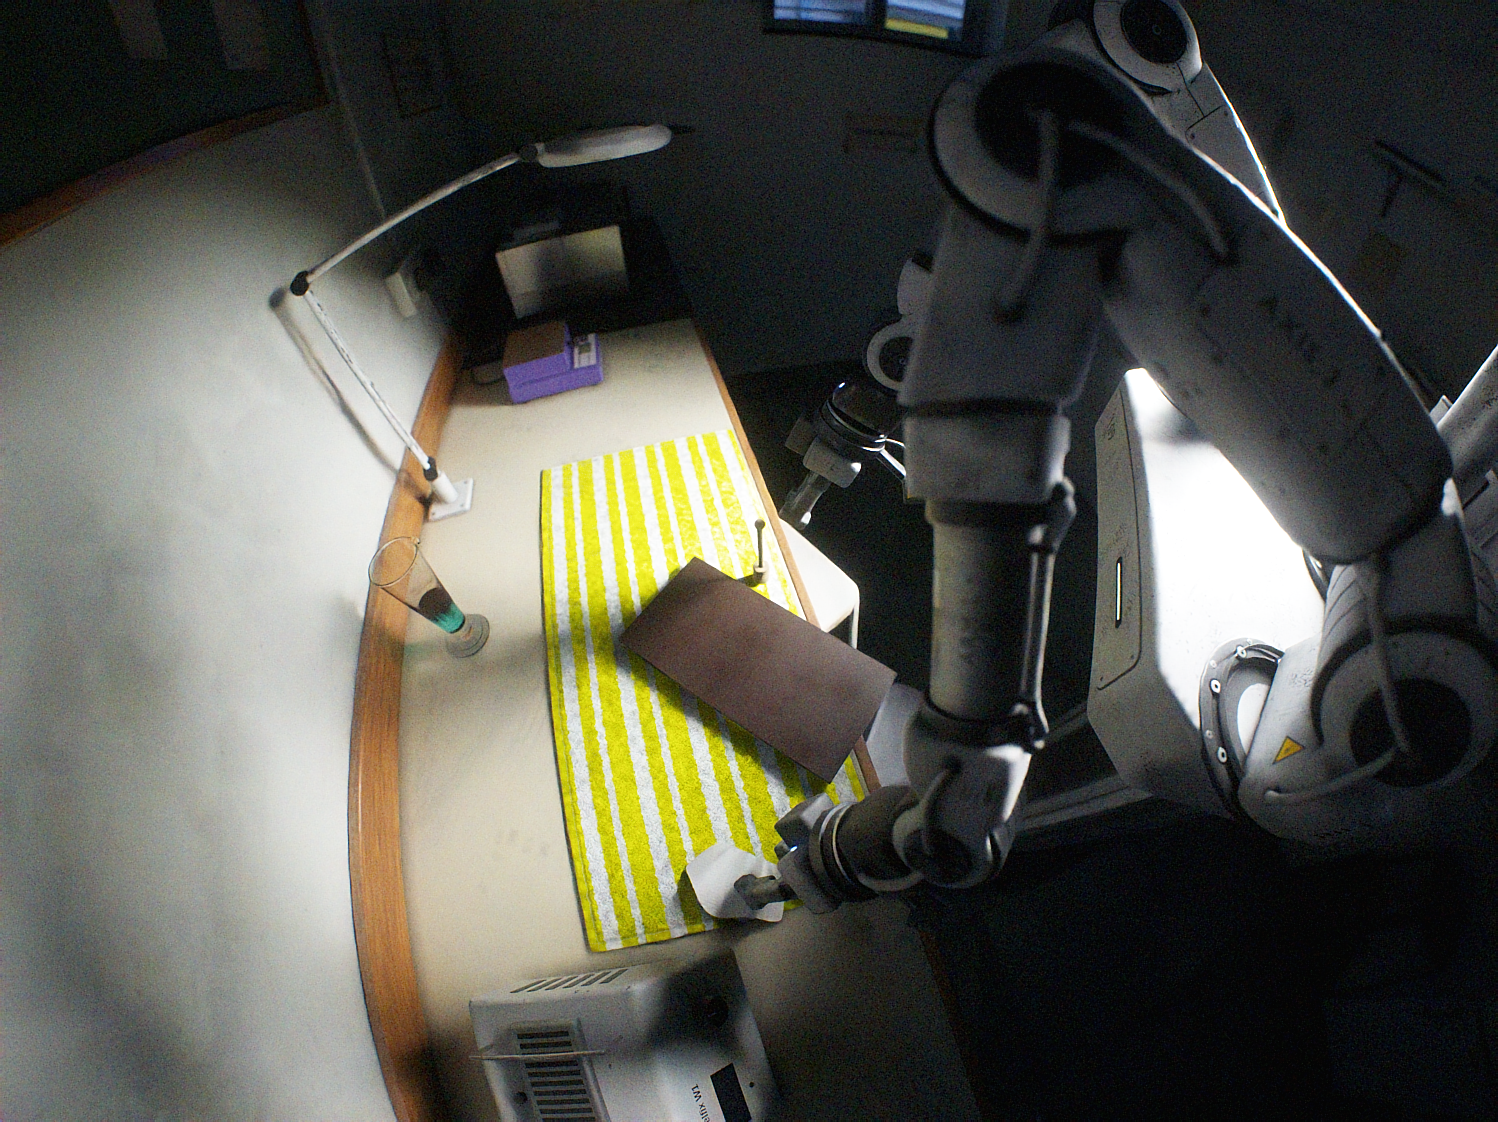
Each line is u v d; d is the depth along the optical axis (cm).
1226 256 9.5
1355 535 9.9
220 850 20.5
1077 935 102.7
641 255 119.4
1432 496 7.2
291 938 23.5
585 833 44.2
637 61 96.4
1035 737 19.8
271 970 19.7
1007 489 16.3
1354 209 57.5
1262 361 10.2
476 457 74.0
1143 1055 78.6
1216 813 23.6
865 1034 34.2
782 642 53.7
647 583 60.0
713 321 186.9
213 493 27.5
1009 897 110.6
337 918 30.0
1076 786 65.9
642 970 33.6
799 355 212.6
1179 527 27.6
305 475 41.7
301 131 30.6
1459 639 6.7
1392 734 9.4
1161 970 92.6
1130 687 24.4
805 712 49.5
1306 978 75.8
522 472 71.6
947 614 20.1
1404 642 8.9
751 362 209.4
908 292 31.4
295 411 40.0
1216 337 10.8
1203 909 100.3
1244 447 13.0
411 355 70.9
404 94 55.2
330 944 27.5
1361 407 8.5
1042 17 89.2
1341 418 9.1
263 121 21.9
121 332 14.5
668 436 75.2
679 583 57.8
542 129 106.5
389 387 62.8
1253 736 19.6
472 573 61.4
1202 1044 75.4
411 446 57.0
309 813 32.2
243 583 30.7
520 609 58.4
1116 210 10.8
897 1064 32.3
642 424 77.0
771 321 193.9
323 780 35.7
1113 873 111.0
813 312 194.8
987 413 16.0
